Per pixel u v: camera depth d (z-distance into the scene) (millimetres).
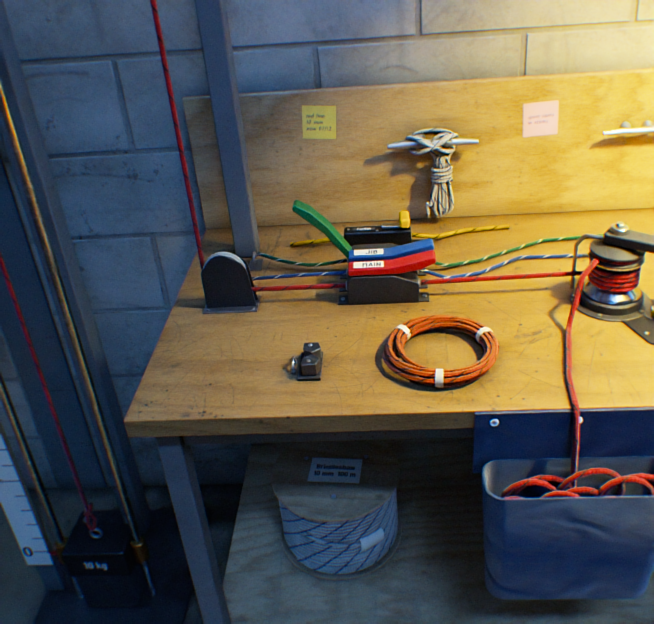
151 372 1331
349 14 1585
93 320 1846
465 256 1613
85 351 1834
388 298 1464
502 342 1332
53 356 2099
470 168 1715
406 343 1350
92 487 2368
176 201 1831
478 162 1706
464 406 1190
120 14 1604
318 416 1200
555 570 1242
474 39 1601
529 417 1176
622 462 1213
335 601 1671
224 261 1442
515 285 1495
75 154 1781
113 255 1918
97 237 1897
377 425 1205
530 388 1217
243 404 1235
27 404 2196
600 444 1199
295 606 1667
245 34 1615
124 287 1968
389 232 1655
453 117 1654
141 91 1690
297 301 1503
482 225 1735
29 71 1677
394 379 1263
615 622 1578
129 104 1707
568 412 1167
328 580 1720
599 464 1217
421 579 1704
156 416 1224
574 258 1424
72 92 1698
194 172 1789
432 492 1927
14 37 1639
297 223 1806
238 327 1436
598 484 1237
